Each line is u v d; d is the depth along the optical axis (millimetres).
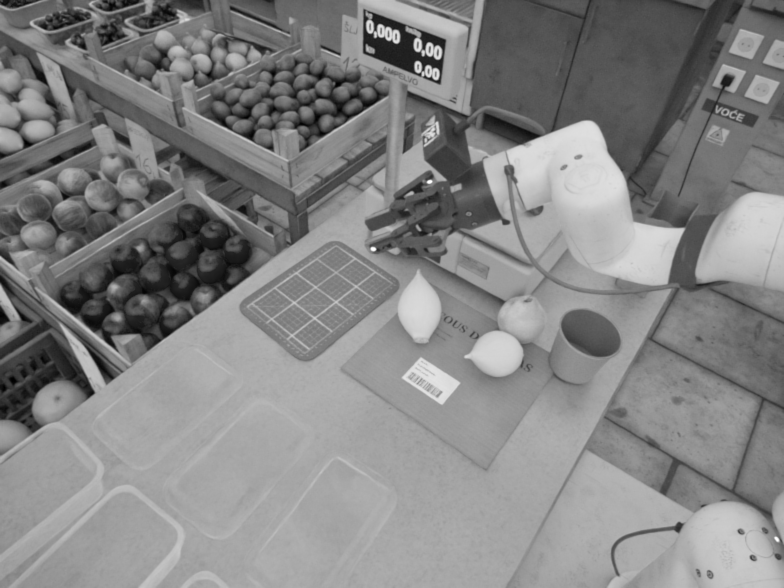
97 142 1408
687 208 979
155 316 1056
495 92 2701
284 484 756
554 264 1074
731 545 590
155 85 1265
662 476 1700
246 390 849
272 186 1129
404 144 1380
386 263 1048
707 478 1705
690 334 2085
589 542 885
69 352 1157
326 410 834
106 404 819
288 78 1264
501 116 2758
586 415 856
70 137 1378
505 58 2569
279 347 906
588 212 561
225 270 1150
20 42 1438
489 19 2507
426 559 703
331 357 899
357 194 2520
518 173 637
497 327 955
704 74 3532
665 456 1746
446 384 872
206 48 1383
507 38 2508
